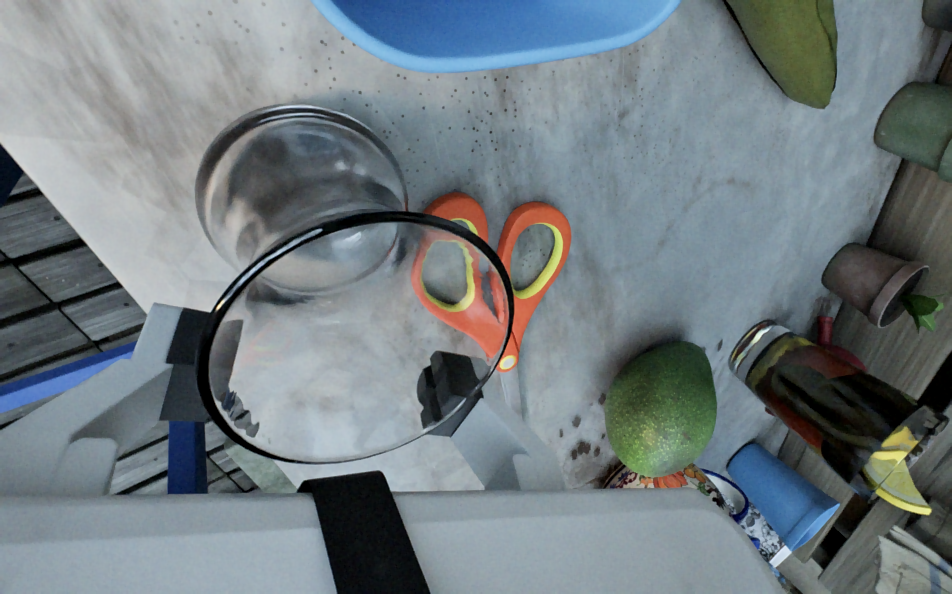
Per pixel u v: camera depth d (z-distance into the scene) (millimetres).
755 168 285
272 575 65
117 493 1139
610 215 241
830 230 382
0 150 497
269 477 1283
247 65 133
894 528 453
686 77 219
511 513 93
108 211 134
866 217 406
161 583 58
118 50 118
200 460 681
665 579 101
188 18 122
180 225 145
